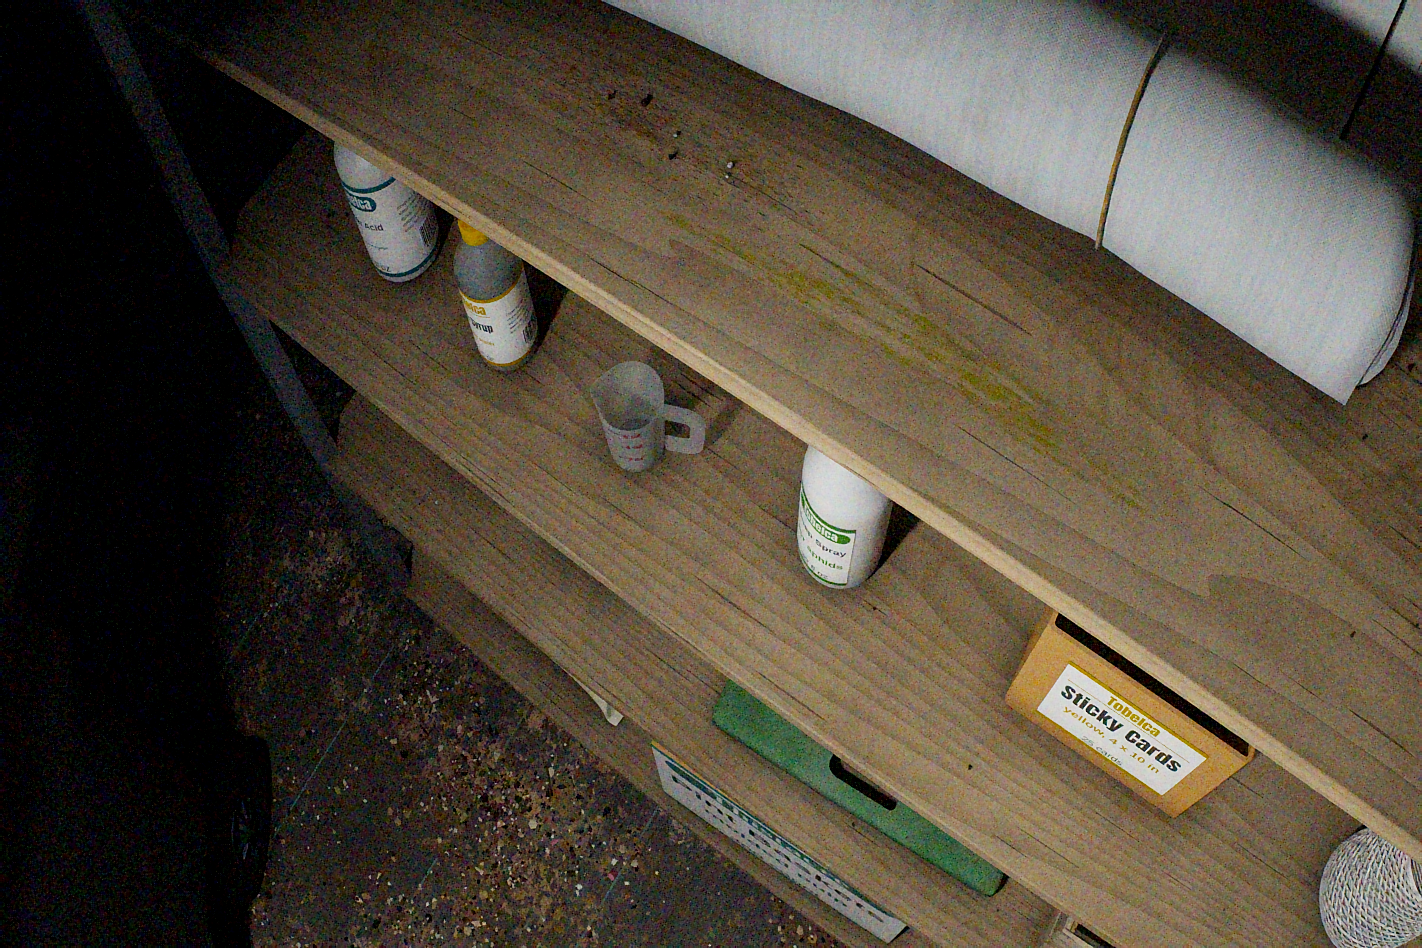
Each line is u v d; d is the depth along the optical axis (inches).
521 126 25.28
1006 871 33.36
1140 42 19.73
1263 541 19.80
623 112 25.29
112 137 102.63
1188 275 20.20
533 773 74.13
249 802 68.55
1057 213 21.69
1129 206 20.14
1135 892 32.36
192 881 57.29
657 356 42.10
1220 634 19.03
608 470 40.05
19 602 40.52
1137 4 28.47
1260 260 18.82
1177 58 19.53
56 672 43.51
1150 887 32.38
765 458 39.99
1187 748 29.45
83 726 46.43
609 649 54.56
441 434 41.03
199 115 102.35
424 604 73.92
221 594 80.82
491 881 70.84
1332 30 24.30
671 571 38.23
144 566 82.11
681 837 71.85
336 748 75.19
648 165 24.51
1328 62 25.07
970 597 37.28
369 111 25.90
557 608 55.63
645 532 38.91
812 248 23.27
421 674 77.55
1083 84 19.72
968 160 22.08
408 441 60.30
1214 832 32.96
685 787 62.07
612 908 69.87
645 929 69.18
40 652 42.14
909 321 22.36
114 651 78.84
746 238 23.46
